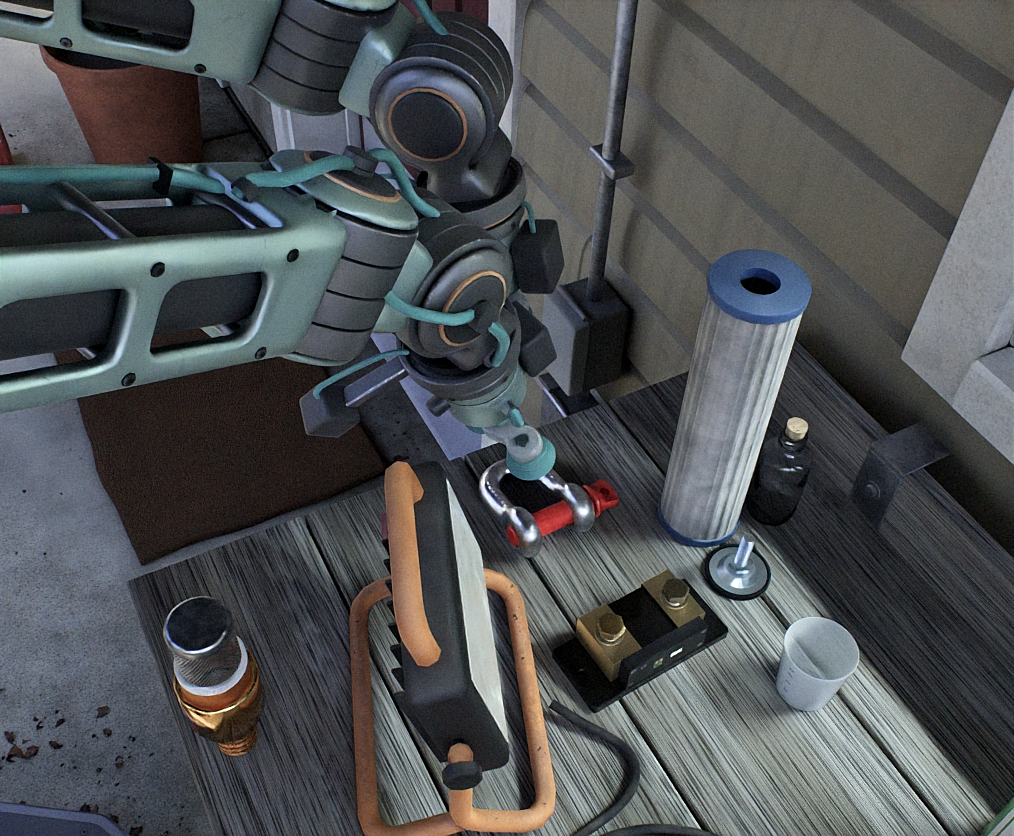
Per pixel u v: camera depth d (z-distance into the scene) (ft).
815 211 2.931
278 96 1.907
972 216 2.420
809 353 3.166
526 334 2.087
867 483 2.769
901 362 2.850
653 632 2.478
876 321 2.906
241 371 7.037
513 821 2.206
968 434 2.709
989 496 2.708
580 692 2.470
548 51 3.985
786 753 2.400
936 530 2.605
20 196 1.254
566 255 4.409
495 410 2.097
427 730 1.957
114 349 1.252
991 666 2.560
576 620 2.613
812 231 2.965
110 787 5.191
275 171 1.493
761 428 2.468
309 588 2.652
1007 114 2.247
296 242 1.386
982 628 2.575
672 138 3.477
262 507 6.290
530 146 4.363
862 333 2.942
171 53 1.819
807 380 2.868
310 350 1.555
